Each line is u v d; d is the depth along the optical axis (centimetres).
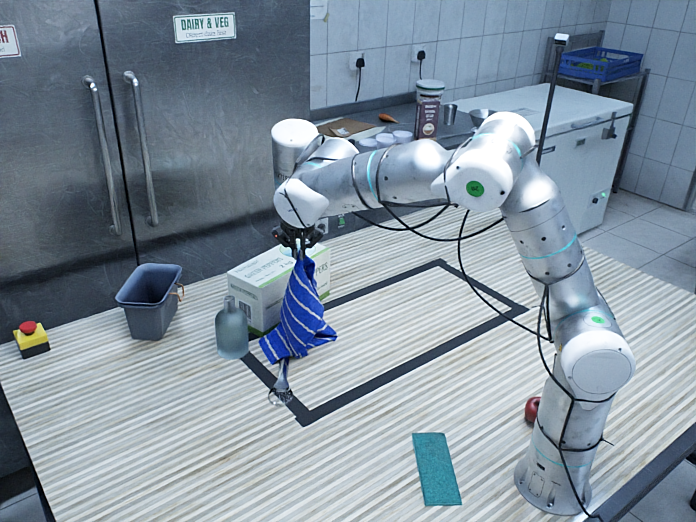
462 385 155.8
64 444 134.4
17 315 182.6
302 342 157.5
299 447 135.7
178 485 125.7
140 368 157.6
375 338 172.2
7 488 214.4
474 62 380.9
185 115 190.0
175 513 119.8
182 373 156.4
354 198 110.0
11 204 168.9
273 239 232.5
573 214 383.8
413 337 173.2
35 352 160.3
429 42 350.4
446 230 234.8
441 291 195.5
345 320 179.5
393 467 131.6
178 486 125.4
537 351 169.3
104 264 193.3
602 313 110.7
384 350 167.5
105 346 165.2
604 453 137.1
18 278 178.3
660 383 159.1
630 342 174.5
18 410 143.1
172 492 124.1
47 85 162.4
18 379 152.5
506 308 188.0
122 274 198.7
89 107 171.3
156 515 119.3
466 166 93.4
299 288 153.0
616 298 195.2
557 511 122.0
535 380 158.4
